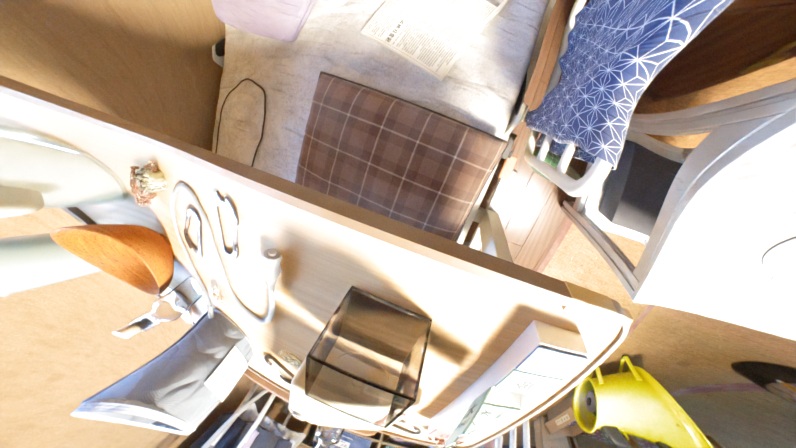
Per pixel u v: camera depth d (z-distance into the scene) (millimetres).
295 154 561
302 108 511
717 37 386
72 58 358
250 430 913
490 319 194
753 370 967
